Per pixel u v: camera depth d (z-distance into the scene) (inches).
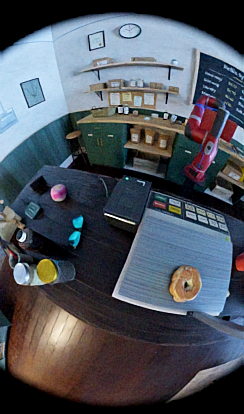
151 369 15.14
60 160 73.95
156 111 44.47
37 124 43.06
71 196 20.73
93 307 11.35
